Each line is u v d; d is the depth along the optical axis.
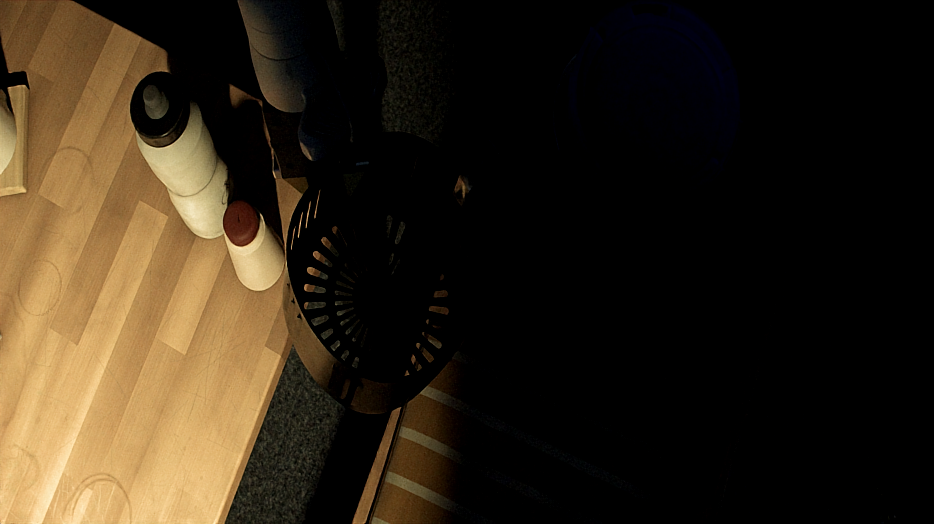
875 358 1.093
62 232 1.256
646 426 1.446
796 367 1.093
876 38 2.105
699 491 1.348
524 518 1.399
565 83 1.997
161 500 1.176
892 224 2.011
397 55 2.120
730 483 1.067
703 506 1.267
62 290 1.238
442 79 2.105
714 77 1.828
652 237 1.945
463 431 1.434
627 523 1.399
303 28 0.833
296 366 1.972
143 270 1.242
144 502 1.176
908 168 2.037
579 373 1.496
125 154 1.278
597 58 1.844
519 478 1.412
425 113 2.088
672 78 1.831
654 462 1.425
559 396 1.449
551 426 1.430
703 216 2.023
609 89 1.830
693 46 1.843
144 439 1.193
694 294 1.987
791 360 1.095
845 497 1.060
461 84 2.101
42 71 1.308
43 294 1.238
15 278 1.243
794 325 1.104
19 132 1.271
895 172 2.036
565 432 1.428
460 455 1.426
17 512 1.176
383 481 1.443
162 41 2.141
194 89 1.296
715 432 1.378
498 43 2.121
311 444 1.937
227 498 1.180
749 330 1.968
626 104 1.821
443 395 1.444
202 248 1.246
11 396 1.209
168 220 1.256
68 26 1.322
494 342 1.544
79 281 1.240
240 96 1.292
